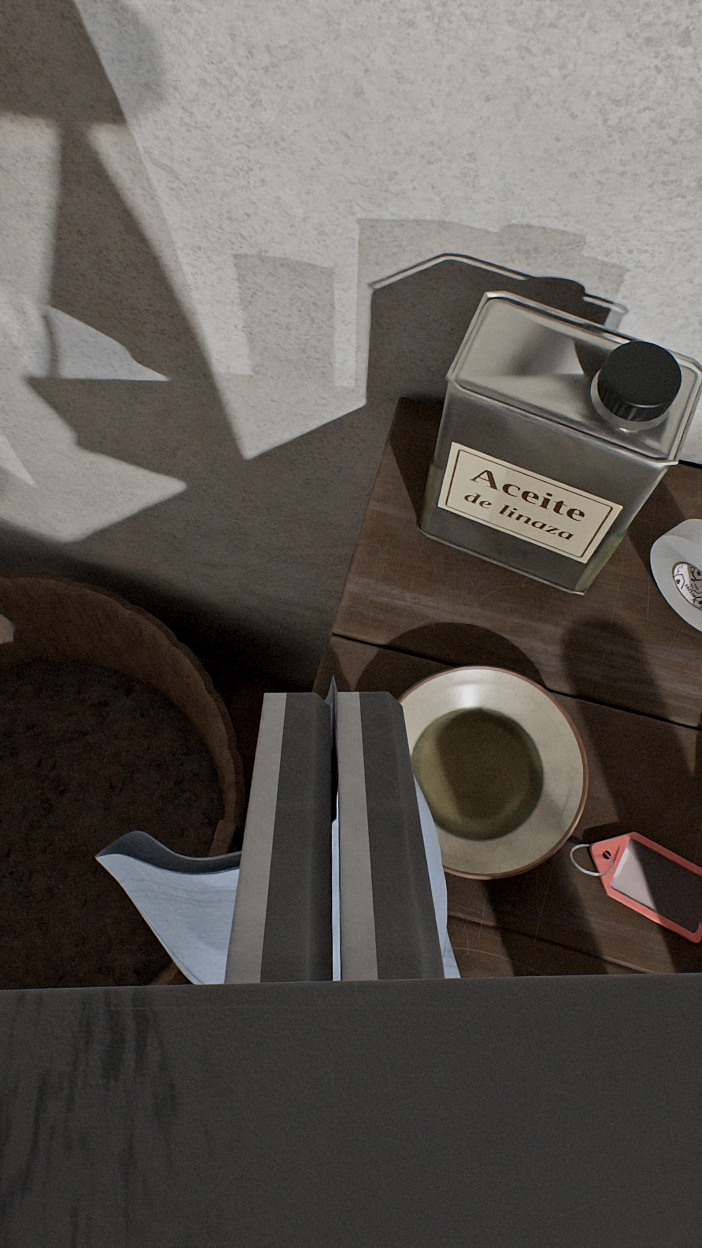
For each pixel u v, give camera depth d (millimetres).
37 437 854
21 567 1250
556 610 576
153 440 799
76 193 534
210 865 220
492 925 513
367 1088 55
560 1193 50
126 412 764
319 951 80
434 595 577
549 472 467
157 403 737
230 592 1120
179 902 309
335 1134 53
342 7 387
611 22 364
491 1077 56
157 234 549
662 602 580
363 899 85
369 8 385
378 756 108
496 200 459
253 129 458
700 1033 59
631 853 523
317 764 107
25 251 598
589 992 62
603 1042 58
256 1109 54
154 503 926
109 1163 52
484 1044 58
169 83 446
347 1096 55
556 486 476
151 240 555
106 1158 52
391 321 566
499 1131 53
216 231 533
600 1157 52
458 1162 52
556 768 526
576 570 551
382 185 469
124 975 1185
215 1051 58
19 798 1254
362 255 520
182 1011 60
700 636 573
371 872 88
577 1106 55
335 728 127
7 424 845
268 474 802
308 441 730
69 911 1208
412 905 84
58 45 443
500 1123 54
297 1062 57
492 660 564
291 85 429
